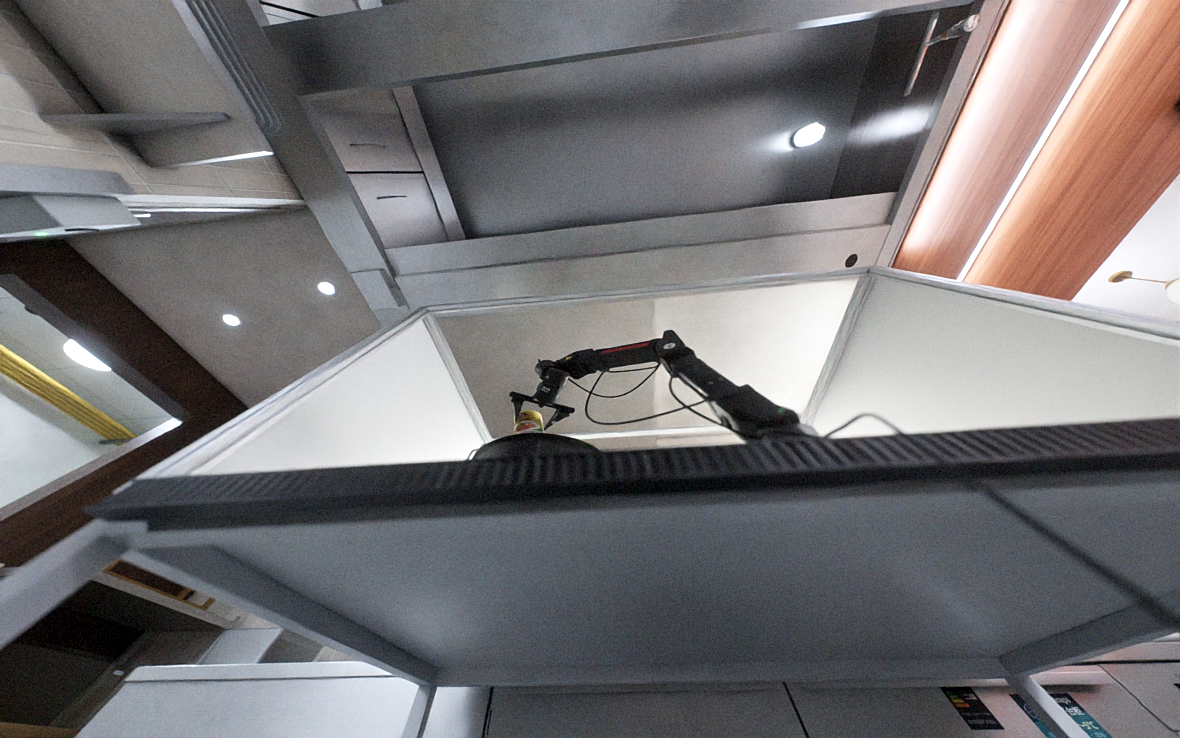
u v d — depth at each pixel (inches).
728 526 15.12
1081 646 24.42
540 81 52.52
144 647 66.58
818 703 32.76
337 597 20.97
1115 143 46.47
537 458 12.65
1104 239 54.64
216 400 85.95
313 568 18.15
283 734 34.92
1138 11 38.55
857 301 41.76
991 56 49.90
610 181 61.21
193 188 33.62
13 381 87.80
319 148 43.09
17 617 10.96
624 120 55.58
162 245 65.18
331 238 50.20
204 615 62.65
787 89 53.06
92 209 27.38
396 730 34.29
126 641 65.05
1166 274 73.36
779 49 50.18
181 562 15.21
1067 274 58.39
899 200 47.19
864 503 11.38
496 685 32.46
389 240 54.68
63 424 94.84
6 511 55.55
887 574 18.52
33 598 11.30
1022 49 46.49
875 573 18.43
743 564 17.72
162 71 26.32
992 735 29.78
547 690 34.95
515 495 11.75
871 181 53.37
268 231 63.49
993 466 10.63
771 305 78.28
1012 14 46.98
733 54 50.54
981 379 30.23
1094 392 23.40
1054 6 42.98
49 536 58.07
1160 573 18.36
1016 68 47.37
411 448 37.24
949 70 38.90
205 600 74.23
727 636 26.30
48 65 25.21
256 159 40.83
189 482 13.34
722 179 60.97
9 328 82.23
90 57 25.82
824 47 50.04
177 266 67.82
